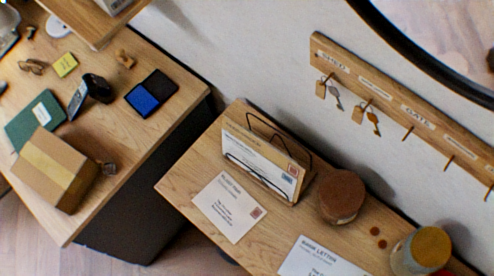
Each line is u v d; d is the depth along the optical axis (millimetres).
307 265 999
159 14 1174
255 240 1042
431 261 778
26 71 1449
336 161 1104
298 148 1122
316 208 1054
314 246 1015
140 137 1284
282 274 998
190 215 1087
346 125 889
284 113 1100
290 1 668
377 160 912
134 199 1412
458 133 582
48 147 1197
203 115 1450
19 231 2002
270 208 1069
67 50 1464
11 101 1411
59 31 1484
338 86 781
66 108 1363
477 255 897
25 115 1354
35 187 1151
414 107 617
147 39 1482
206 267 1832
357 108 709
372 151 895
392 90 626
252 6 770
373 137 840
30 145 1208
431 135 640
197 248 1871
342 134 941
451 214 842
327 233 1026
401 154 808
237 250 1037
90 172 1209
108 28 928
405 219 1067
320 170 1091
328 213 948
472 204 742
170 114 1302
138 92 1332
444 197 808
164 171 1466
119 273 1863
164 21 1192
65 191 1137
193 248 1873
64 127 1335
